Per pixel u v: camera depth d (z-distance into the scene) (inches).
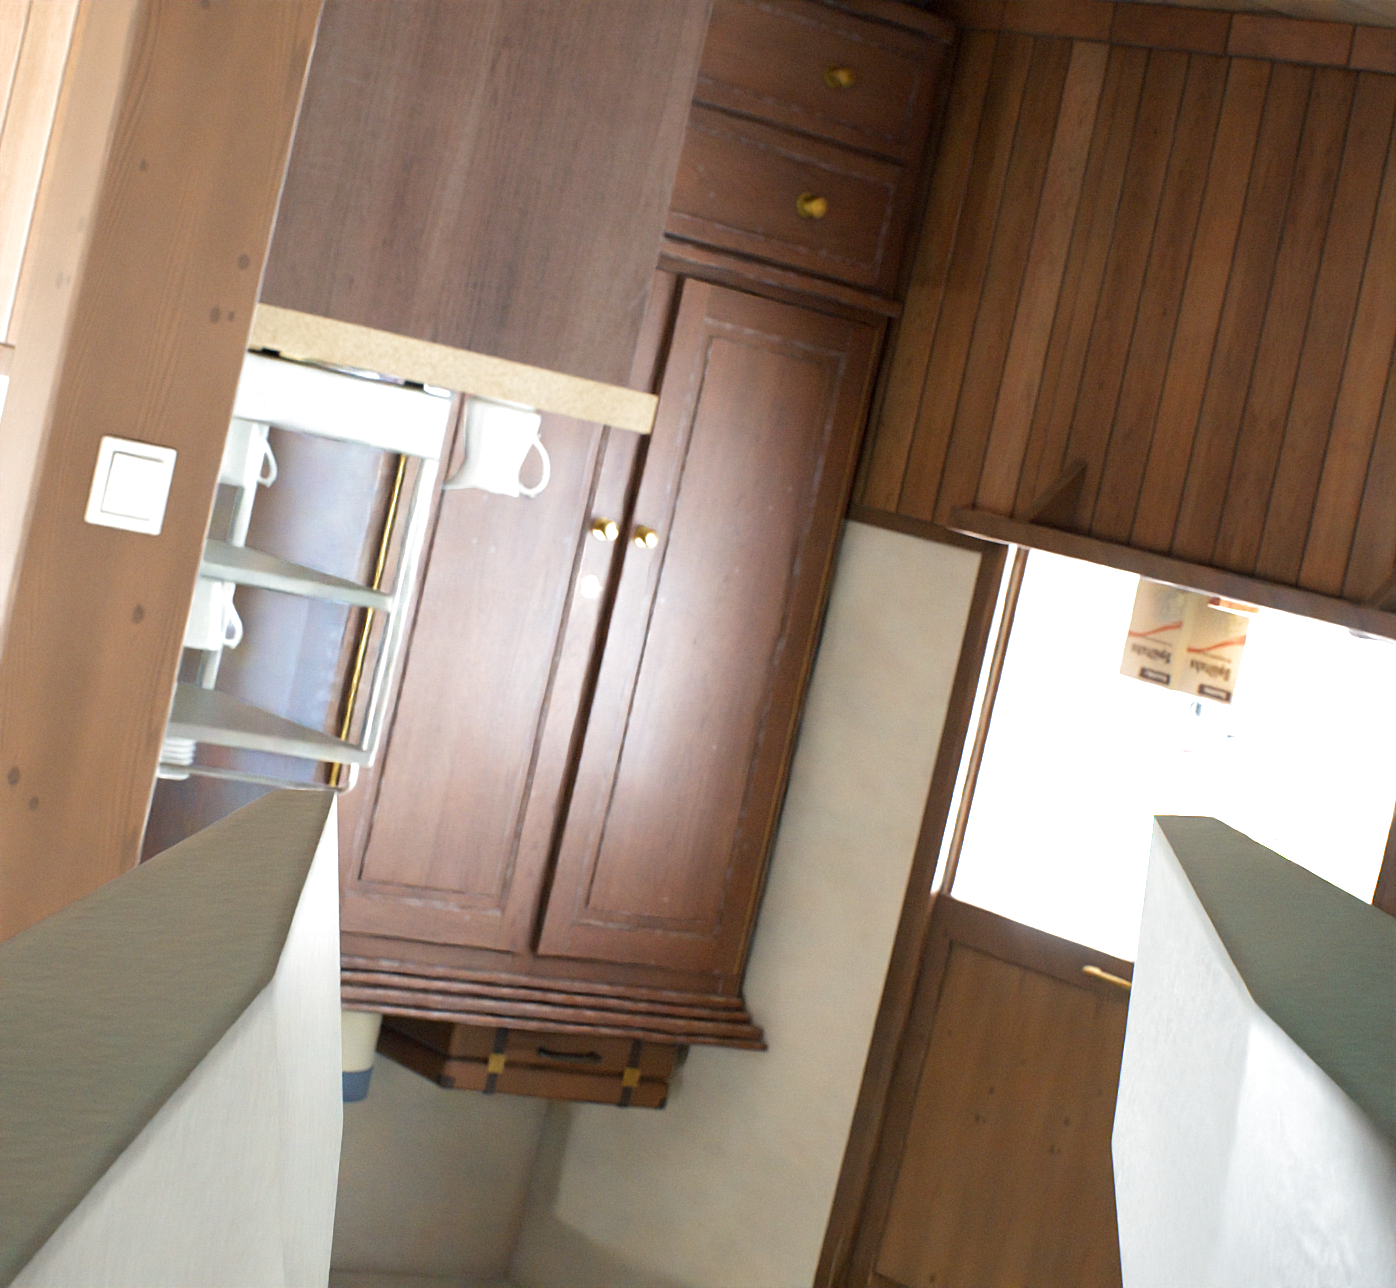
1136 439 246.49
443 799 248.51
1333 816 334.81
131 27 135.08
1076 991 243.18
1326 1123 2.76
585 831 255.91
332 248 146.95
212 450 140.26
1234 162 242.33
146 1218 2.63
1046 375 254.09
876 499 266.25
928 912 254.06
